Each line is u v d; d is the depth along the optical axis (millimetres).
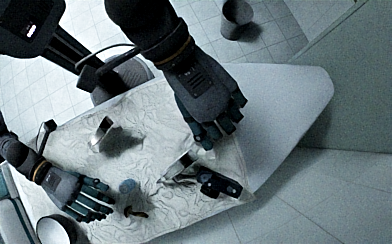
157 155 536
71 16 1537
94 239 520
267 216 606
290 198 646
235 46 1480
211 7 1509
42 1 366
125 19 184
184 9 1512
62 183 354
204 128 290
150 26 205
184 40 217
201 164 532
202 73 246
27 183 536
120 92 1247
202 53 248
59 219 467
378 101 495
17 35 348
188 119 291
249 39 1483
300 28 1484
